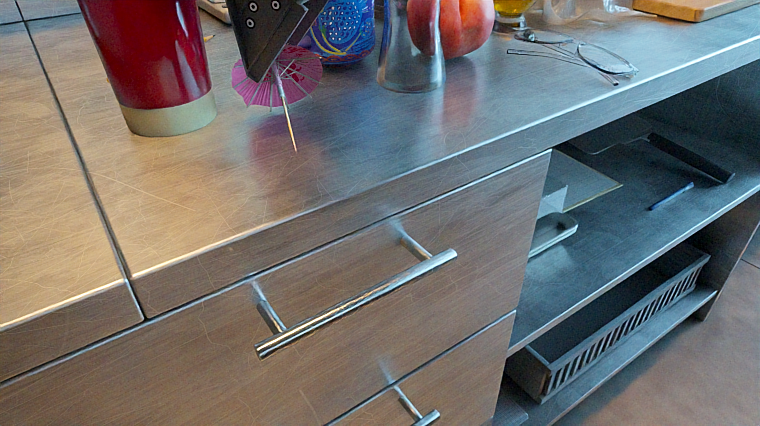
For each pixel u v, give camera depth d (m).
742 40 0.582
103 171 0.367
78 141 0.406
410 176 0.365
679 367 1.278
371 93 0.477
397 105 0.454
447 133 0.408
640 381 1.246
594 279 0.834
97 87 0.500
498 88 0.482
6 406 0.281
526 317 0.769
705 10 0.633
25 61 0.565
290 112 0.445
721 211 0.989
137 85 0.381
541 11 0.702
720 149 1.179
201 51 0.401
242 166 0.370
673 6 0.652
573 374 1.088
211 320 0.336
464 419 0.686
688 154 1.097
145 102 0.390
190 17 0.380
